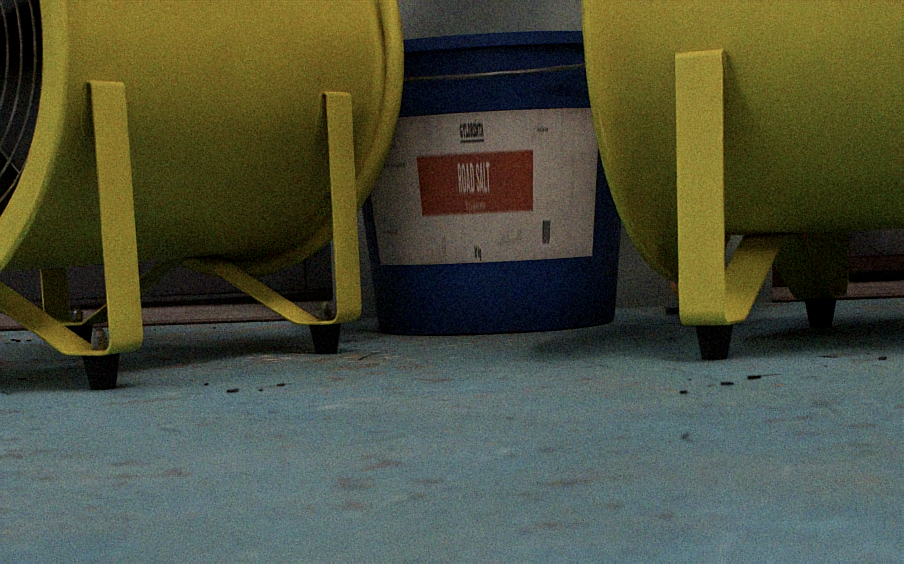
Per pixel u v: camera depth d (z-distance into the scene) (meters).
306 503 0.694
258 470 0.790
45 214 1.203
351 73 1.395
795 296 1.428
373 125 1.436
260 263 1.519
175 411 1.049
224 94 1.275
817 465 0.727
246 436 0.913
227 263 1.480
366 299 1.867
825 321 1.436
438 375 1.193
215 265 1.465
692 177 1.174
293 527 0.642
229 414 1.019
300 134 1.367
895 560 0.536
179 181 1.285
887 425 0.838
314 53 1.353
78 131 1.169
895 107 1.128
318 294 2.455
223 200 1.348
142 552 0.608
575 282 1.551
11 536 0.652
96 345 1.205
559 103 1.501
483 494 0.695
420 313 1.562
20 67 1.180
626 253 1.811
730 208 1.249
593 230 1.552
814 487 0.674
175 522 0.665
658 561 0.551
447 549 0.587
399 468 0.775
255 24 1.293
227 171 1.322
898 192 1.185
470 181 1.508
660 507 0.647
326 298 2.331
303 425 0.949
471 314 1.541
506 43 1.473
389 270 1.580
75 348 1.219
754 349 1.273
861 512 0.618
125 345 1.195
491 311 1.537
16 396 1.188
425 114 1.506
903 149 1.148
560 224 1.528
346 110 1.385
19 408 1.109
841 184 1.192
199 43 1.243
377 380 1.179
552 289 1.540
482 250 1.523
